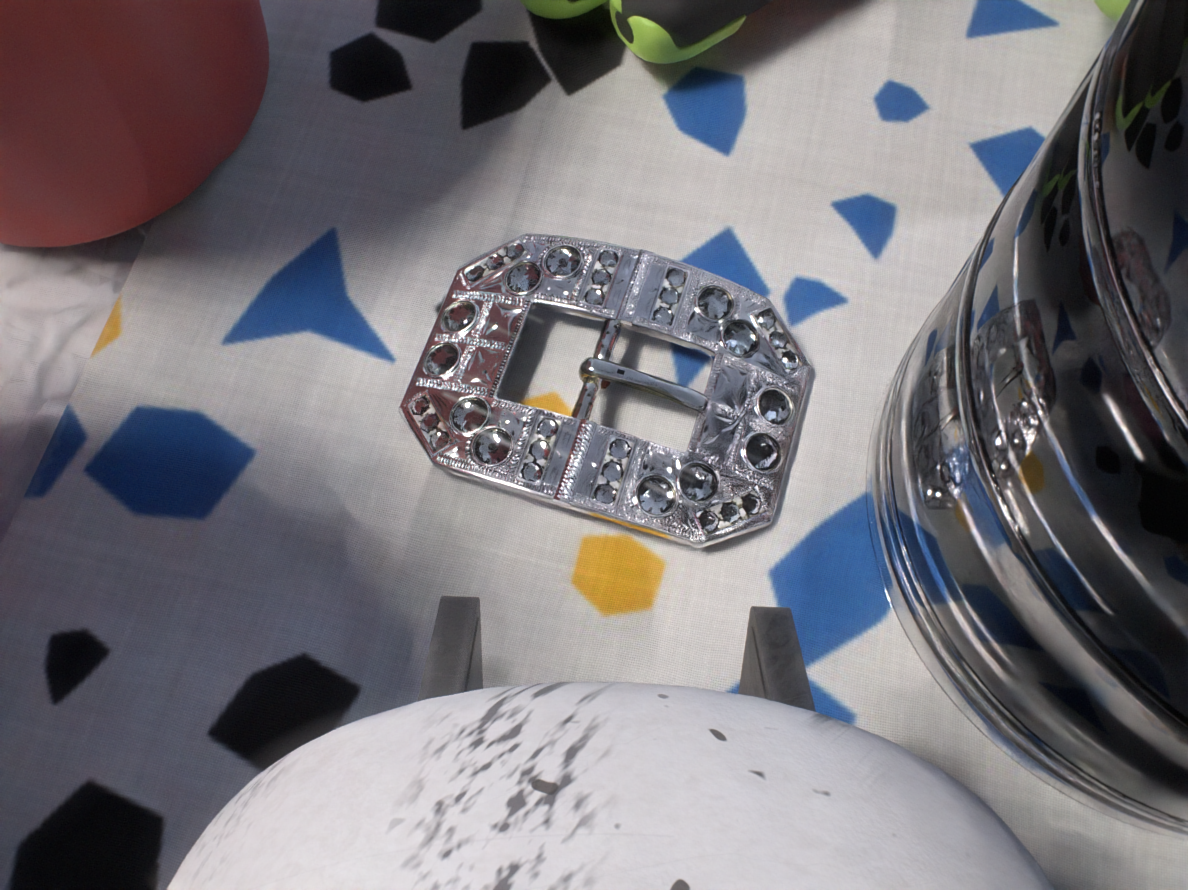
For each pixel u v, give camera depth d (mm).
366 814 66
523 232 193
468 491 174
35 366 185
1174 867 150
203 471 176
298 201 197
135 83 160
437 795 66
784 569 168
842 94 205
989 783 155
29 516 173
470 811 64
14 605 167
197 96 174
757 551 169
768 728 73
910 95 205
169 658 164
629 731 70
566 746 69
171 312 188
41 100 150
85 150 164
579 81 207
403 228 194
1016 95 204
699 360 183
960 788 77
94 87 155
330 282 190
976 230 192
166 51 161
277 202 197
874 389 180
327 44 211
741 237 192
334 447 177
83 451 177
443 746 70
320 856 65
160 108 168
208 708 161
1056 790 154
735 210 195
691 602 166
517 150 201
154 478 175
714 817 63
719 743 70
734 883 59
